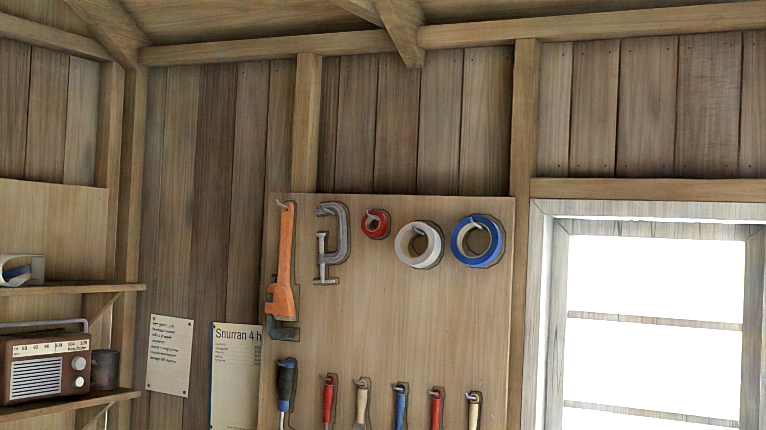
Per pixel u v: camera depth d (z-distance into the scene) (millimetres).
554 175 2015
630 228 1942
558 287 2008
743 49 1846
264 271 2363
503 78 2084
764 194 1772
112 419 2517
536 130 2024
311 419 2205
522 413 1978
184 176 2499
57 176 2411
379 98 2230
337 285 2189
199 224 2465
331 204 2187
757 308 1819
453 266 2052
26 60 2310
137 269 2558
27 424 2267
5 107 2257
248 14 2357
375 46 2186
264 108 2384
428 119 2165
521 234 1996
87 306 2405
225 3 2344
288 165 2344
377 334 2133
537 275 1976
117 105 2533
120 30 2473
